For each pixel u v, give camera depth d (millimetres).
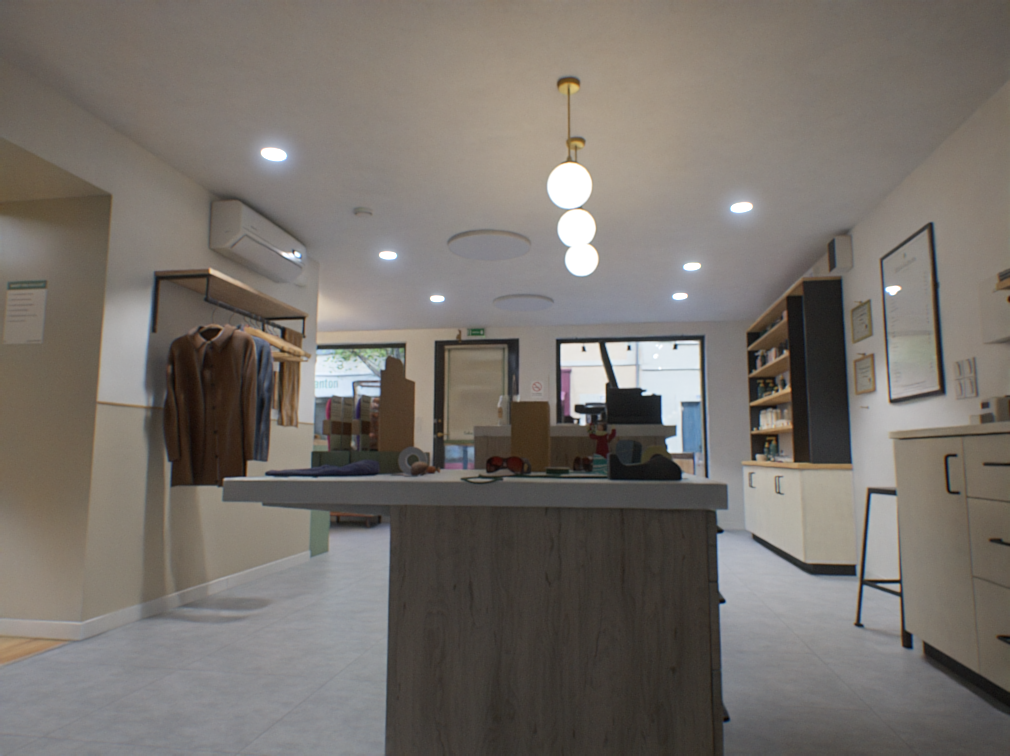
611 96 2755
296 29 2326
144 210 3237
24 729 1897
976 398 2897
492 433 2294
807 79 2627
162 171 3372
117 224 3058
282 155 3303
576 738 1239
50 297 3021
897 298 3657
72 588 2836
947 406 3149
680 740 1210
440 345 7839
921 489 2524
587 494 1272
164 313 3370
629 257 5001
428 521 1332
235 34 2355
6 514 2929
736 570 4548
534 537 1294
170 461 3262
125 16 2260
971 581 2179
